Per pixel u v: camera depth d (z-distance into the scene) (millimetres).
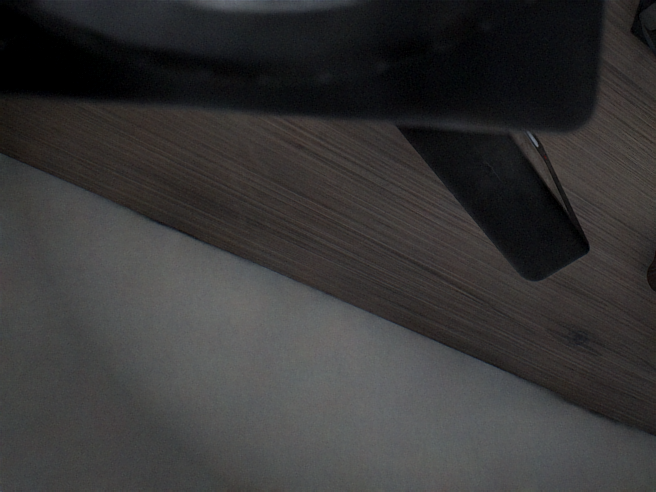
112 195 275
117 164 269
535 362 376
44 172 268
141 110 261
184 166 276
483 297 345
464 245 326
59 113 255
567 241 216
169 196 281
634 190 332
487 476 298
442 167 194
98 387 210
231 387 244
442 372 339
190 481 206
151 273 263
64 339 216
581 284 355
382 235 313
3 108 250
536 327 363
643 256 355
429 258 325
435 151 190
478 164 195
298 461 238
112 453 197
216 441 223
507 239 211
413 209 310
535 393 382
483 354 364
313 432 253
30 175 262
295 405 258
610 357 388
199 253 290
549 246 216
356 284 323
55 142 260
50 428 191
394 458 270
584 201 329
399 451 275
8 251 228
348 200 300
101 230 263
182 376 234
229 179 283
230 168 280
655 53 242
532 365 377
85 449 193
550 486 323
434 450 289
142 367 227
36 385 198
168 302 257
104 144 264
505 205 204
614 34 288
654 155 324
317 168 289
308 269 313
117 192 275
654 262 340
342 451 255
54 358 208
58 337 215
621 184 328
